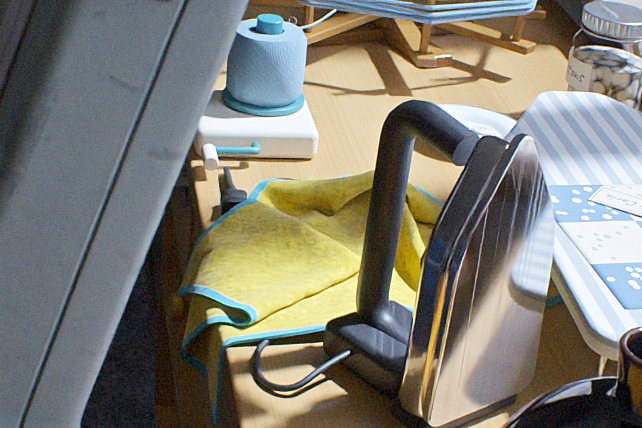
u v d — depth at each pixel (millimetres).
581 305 1047
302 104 1439
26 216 460
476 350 995
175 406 2185
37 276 471
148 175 467
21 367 484
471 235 941
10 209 457
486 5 1590
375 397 1057
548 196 977
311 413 1031
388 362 1046
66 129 451
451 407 1004
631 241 1141
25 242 464
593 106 1392
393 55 1688
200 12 448
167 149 465
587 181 1236
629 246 1133
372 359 1055
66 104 447
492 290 979
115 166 462
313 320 1130
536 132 1320
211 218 1283
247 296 1142
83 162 458
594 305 1046
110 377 2468
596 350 1022
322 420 1025
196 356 1199
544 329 1165
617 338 1010
